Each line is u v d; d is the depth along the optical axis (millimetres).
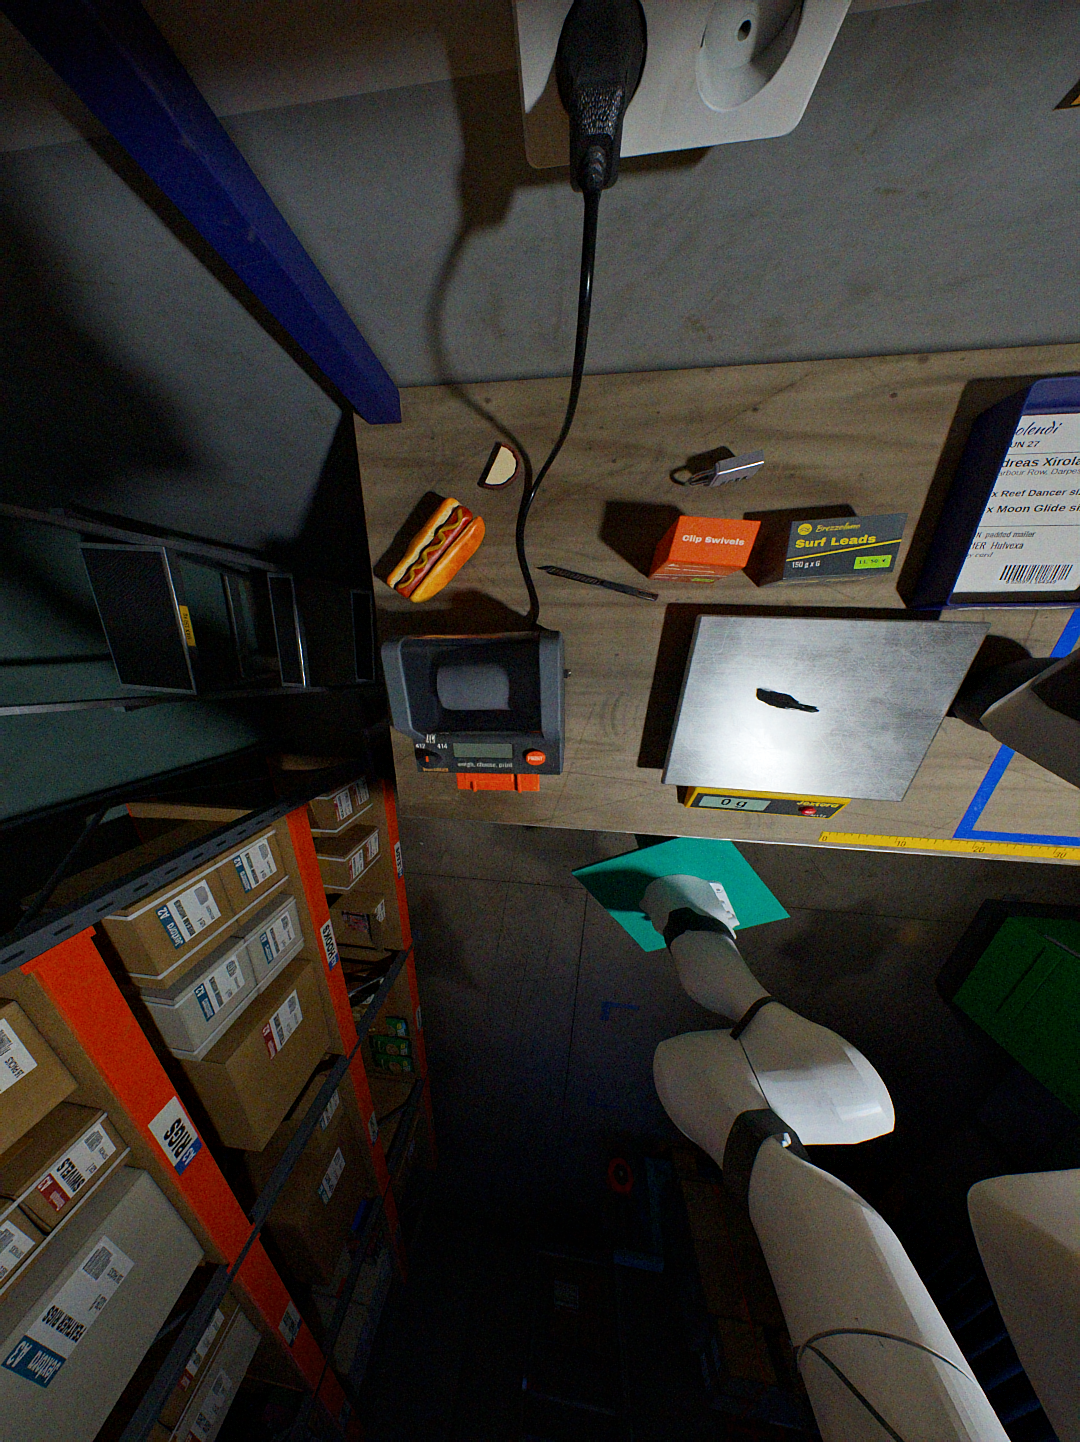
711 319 301
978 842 482
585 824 546
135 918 675
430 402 385
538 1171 2685
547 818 551
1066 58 167
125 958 713
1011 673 358
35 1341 575
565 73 152
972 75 173
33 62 174
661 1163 2355
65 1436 618
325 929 1153
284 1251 1317
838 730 412
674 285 274
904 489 363
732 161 205
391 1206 1843
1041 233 236
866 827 494
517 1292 2869
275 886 1001
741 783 448
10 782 833
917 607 387
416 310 298
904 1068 1863
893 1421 202
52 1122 627
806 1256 266
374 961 1871
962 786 460
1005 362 324
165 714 1144
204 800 1287
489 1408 2428
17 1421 561
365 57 171
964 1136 1937
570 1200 2783
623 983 1890
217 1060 882
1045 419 329
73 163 211
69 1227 651
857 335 314
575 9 139
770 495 378
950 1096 1895
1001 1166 1774
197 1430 890
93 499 703
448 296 286
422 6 157
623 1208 2272
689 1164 2283
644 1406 2444
